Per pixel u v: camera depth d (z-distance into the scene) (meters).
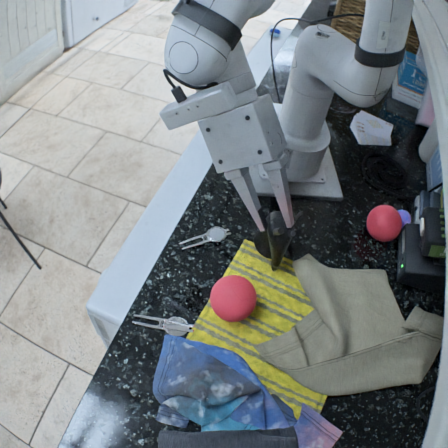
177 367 0.484
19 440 1.083
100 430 0.431
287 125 0.659
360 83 0.477
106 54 2.657
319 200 0.713
